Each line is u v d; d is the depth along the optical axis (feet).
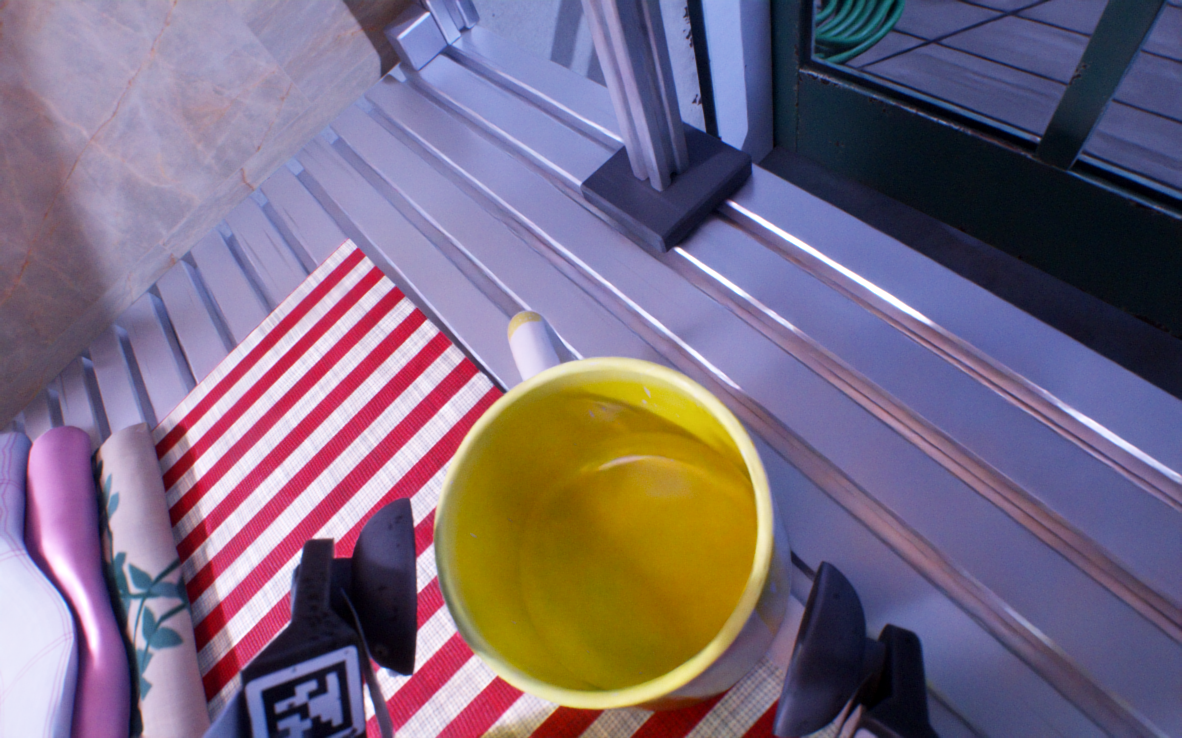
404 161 1.173
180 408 1.080
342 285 1.068
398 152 1.193
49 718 0.733
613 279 0.878
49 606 0.852
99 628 0.832
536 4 2.152
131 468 0.960
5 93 0.944
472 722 0.673
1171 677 0.490
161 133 1.133
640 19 0.660
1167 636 0.502
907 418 0.677
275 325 1.086
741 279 0.807
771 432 0.745
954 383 0.658
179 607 0.837
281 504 0.902
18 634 0.855
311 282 1.102
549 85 1.124
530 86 1.142
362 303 1.030
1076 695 0.536
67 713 0.754
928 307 0.705
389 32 1.250
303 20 1.166
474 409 0.857
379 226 1.111
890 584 0.598
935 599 0.578
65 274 1.175
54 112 1.003
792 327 0.755
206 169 1.228
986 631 0.553
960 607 0.570
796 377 0.724
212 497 0.958
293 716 0.304
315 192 1.301
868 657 0.383
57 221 1.109
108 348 1.259
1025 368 0.639
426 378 0.910
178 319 1.210
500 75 1.202
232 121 1.202
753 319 0.819
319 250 1.143
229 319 1.149
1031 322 0.657
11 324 1.165
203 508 0.954
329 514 0.864
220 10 1.067
